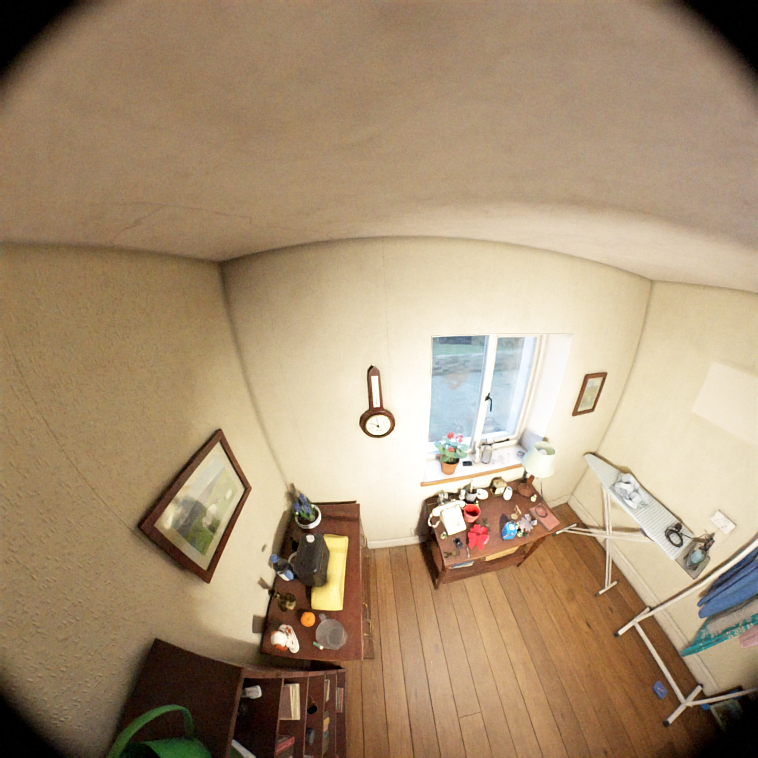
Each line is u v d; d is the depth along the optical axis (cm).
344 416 111.1
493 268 84.9
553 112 11.5
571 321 97.4
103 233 21.2
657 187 15.1
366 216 53.9
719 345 49.0
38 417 14.8
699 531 49.3
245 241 58.0
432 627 106.1
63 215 11.0
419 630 105.2
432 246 80.3
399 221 59.7
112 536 24.3
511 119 14.6
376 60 8.8
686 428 71.9
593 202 28.9
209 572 47.4
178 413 53.8
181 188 21.5
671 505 74.1
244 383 96.7
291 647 53.4
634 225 31.3
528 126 15.0
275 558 77.5
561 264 84.0
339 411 109.6
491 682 64.3
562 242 64.0
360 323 92.2
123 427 34.1
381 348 97.6
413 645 95.7
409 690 68.2
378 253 80.4
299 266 79.9
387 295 88.0
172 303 51.5
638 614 62.4
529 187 30.7
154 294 44.0
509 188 32.9
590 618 78.6
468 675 71.7
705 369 59.1
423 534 170.5
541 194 32.4
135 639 17.1
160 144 11.5
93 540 19.8
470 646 89.2
